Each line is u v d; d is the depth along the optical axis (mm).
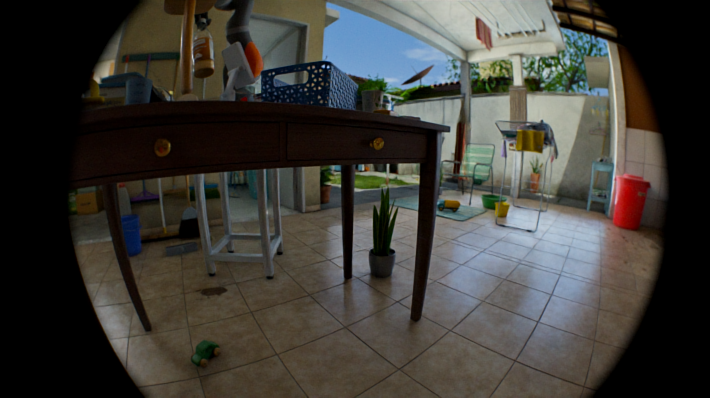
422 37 3305
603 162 2550
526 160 4615
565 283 1119
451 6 2574
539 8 1936
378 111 737
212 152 412
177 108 325
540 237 1915
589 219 2434
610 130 3006
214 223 2075
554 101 3912
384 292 1195
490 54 3713
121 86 364
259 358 701
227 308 955
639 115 1841
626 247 1450
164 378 482
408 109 6937
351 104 714
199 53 576
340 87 610
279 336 833
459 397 556
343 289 1215
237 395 522
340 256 1620
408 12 2886
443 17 2914
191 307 904
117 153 287
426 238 874
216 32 1722
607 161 2747
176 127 357
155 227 1704
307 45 2344
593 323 729
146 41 1306
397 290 1213
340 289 1214
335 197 3591
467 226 2290
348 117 552
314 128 544
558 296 1009
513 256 1566
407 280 1314
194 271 1232
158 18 1302
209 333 770
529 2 2009
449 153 6111
